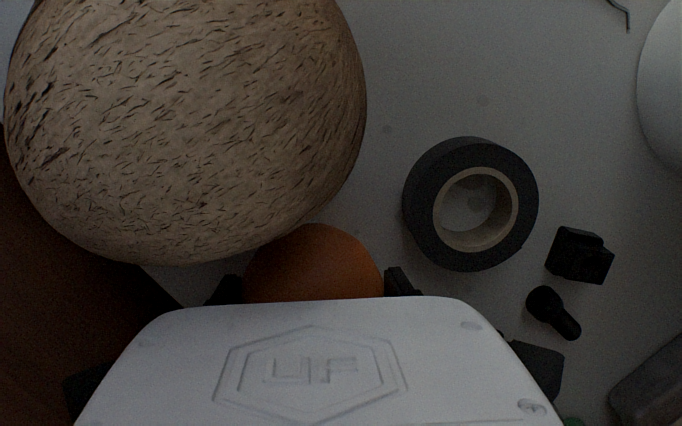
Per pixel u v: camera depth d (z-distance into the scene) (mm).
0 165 213
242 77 89
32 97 92
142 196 97
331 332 106
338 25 111
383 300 126
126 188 95
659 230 222
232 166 96
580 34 186
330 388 83
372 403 77
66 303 198
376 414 73
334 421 73
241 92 89
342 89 109
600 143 204
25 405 147
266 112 93
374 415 72
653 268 230
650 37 181
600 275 204
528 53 188
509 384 82
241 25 87
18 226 200
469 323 111
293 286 167
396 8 181
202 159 92
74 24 84
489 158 185
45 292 190
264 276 173
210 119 89
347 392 82
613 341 246
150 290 261
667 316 243
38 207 116
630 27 185
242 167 97
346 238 185
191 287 222
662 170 210
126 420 73
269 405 76
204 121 89
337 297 170
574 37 186
